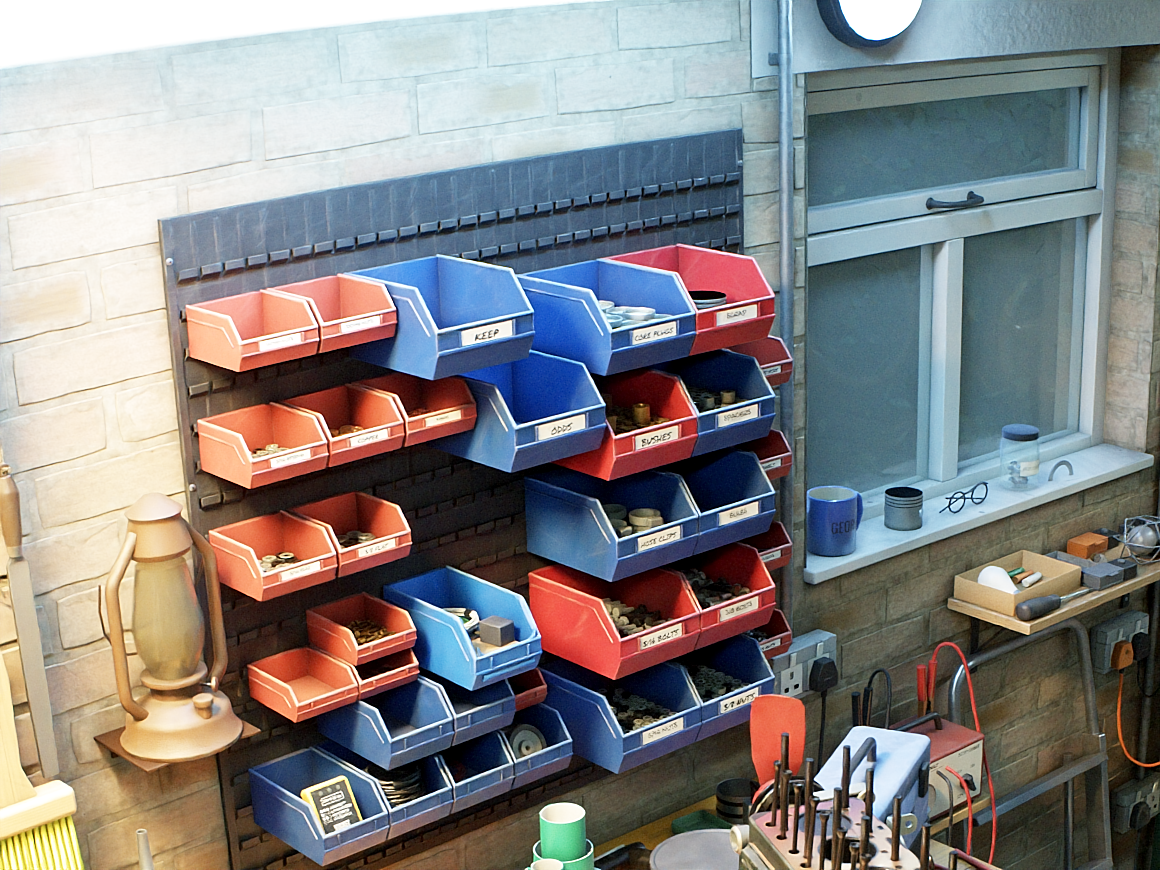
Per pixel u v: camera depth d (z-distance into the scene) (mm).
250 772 2458
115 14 592
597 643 2605
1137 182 3435
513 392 2541
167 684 2224
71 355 2122
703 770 3071
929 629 3349
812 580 3072
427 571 2556
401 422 2301
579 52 2450
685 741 2730
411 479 2485
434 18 2287
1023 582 3378
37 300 2070
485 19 2337
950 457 3394
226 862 2505
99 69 2023
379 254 2343
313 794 2392
